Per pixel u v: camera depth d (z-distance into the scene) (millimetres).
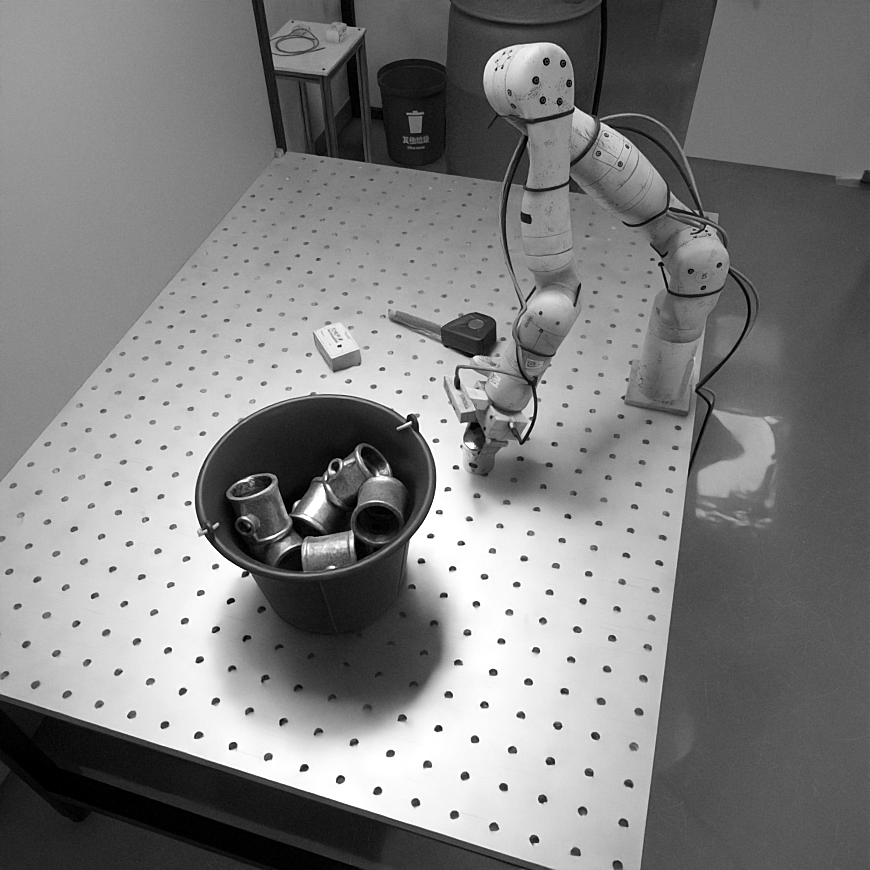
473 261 1805
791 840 1740
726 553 2238
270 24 3041
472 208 1949
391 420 1164
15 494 1376
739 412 2600
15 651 1179
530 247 1136
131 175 1567
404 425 1140
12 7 1214
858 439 2514
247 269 1797
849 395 2643
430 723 1098
